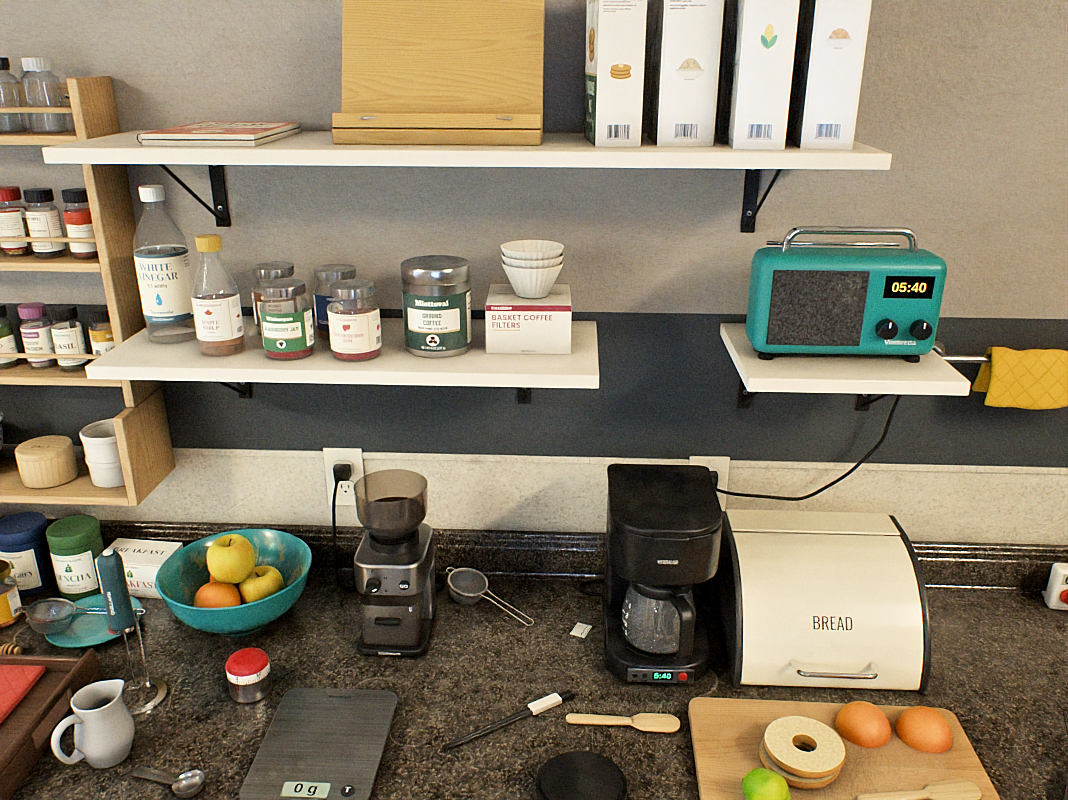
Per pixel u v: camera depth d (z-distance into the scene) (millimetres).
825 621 1344
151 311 1339
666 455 1565
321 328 1375
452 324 1287
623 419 1544
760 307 1257
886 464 1547
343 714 1278
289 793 1142
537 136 1180
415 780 1187
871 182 1377
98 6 1337
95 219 1350
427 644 1457
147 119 1394
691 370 1504
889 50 1306
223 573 1449
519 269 1289
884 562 1386
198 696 1339
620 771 1171
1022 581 1600
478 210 1422
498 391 1536
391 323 1463
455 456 1582
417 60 1229
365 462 1599
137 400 1471
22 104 1383
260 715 1302
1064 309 1435
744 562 1391
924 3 1281
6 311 1478
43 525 1575
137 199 1442
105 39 1353
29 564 1565
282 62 1353
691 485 1386
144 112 1391
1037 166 1356
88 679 1340
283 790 1147
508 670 1397
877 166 1112
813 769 1133
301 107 1376
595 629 1495
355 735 1239
